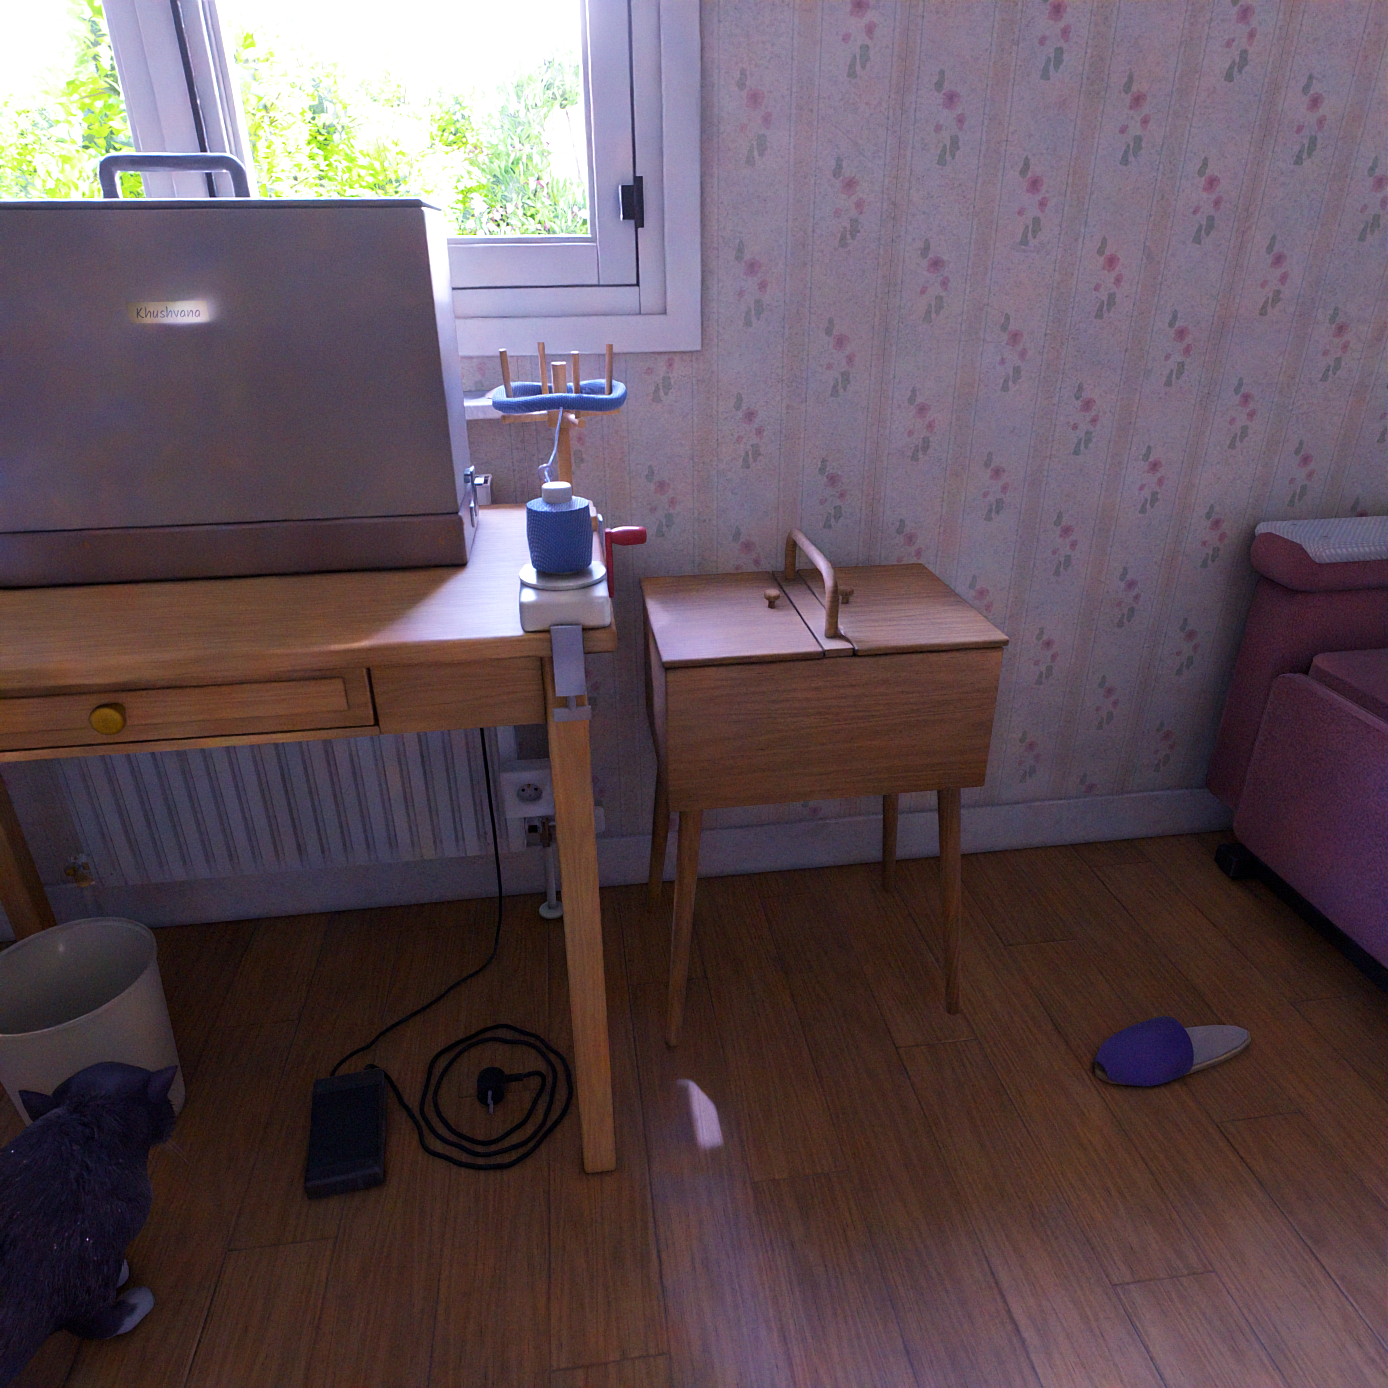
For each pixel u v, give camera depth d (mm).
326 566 998
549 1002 1463
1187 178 1349
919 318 1381
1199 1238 1110
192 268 869
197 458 939
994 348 1414
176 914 1624
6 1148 919
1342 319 1468
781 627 1199
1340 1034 1389
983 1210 1144
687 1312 1039
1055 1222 1129
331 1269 1087
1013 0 1227
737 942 1583
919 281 1359
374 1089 1251
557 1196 1166
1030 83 1271
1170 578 1621
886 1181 1180
